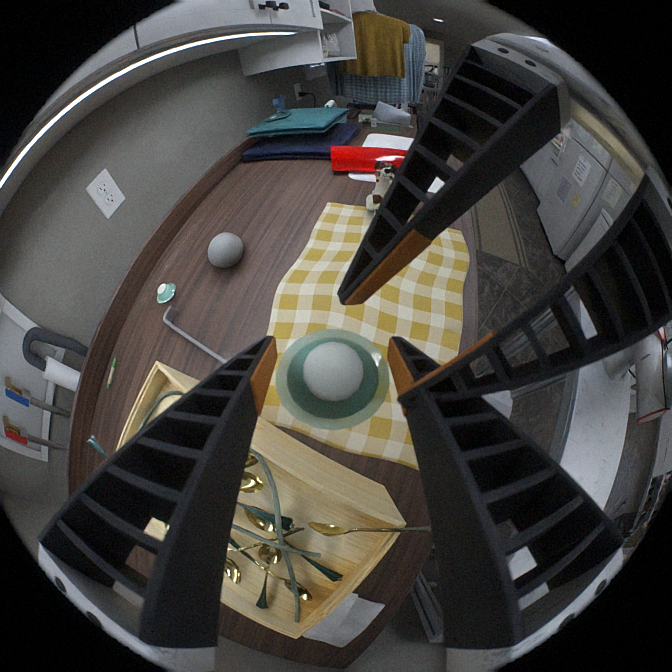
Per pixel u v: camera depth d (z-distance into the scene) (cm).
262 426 25.5
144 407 19.3
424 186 7.4
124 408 33.9
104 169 26.2
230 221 48.9
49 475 18.8
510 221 174.3
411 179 6.8
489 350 5.5
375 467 28.3
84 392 31.2
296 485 17.1
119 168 30.5
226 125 56.6
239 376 7.8
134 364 37.2
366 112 80.2
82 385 30.7
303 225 45.4
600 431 25.2
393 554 22.9
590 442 25.2
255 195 52.0
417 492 26.3
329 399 8.9
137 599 11.5
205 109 44.1
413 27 33.1
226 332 37.7
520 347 72.5
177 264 45.7
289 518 14.7
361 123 87.2
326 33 44.3
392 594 19.6
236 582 12.5
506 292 146.1
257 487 16.8
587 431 26.4
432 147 6.1
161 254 47.7
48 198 14.4
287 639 15.1
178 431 5.8
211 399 6.8
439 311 35.6
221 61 33.0
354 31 43.0
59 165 12.5
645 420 12.2
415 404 7.3
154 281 44.8
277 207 48.8
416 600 31.6
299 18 16.2
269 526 15.6
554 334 129.6
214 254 37.7
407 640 19.2
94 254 34.2
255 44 31.7
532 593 10.7
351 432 30.2
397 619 30.3
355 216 45.1
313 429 30.8
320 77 91.5
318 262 41.1
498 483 5.2
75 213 24.3
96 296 38.0
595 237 94.2
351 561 14.0
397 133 63.6
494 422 5.6
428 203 6.0
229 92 47.3
